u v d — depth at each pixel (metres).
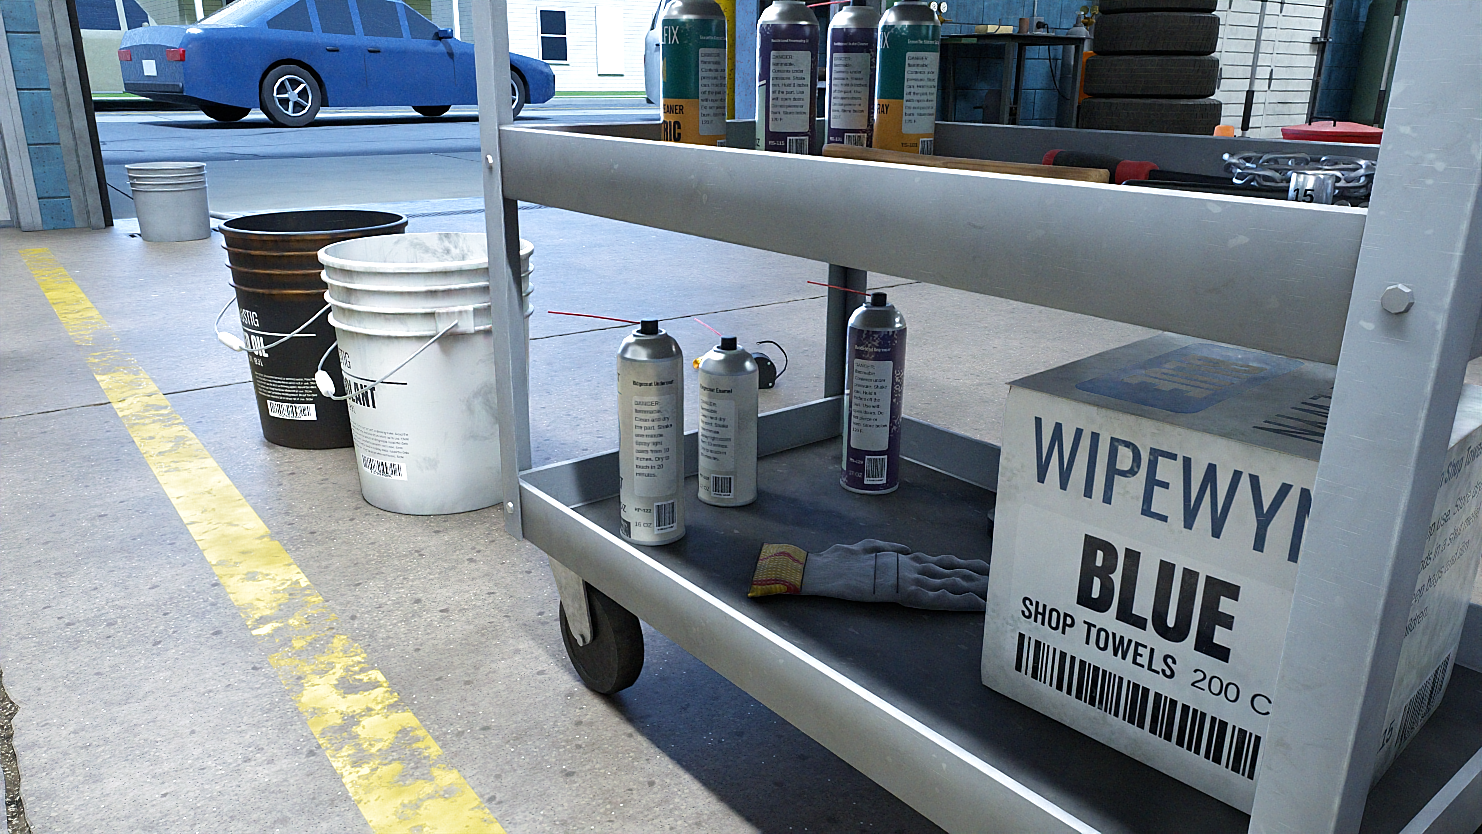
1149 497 0.673
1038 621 0.756
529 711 1.067
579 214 4.784
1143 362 0.792
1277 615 0.628
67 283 3.142
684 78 0.996
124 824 0.902
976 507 1.141
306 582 1.330
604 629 1.057
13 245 3.796
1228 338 0.465
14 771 0.976
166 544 1.432
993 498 1.166
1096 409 0.688
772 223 0.687
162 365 2.290
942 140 1.158
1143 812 0.670
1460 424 0.657
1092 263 0.509
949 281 0.581
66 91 4.049
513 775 0.970
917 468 1.252
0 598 1.282
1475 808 0.655
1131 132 0.987
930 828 0.908
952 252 0.575
